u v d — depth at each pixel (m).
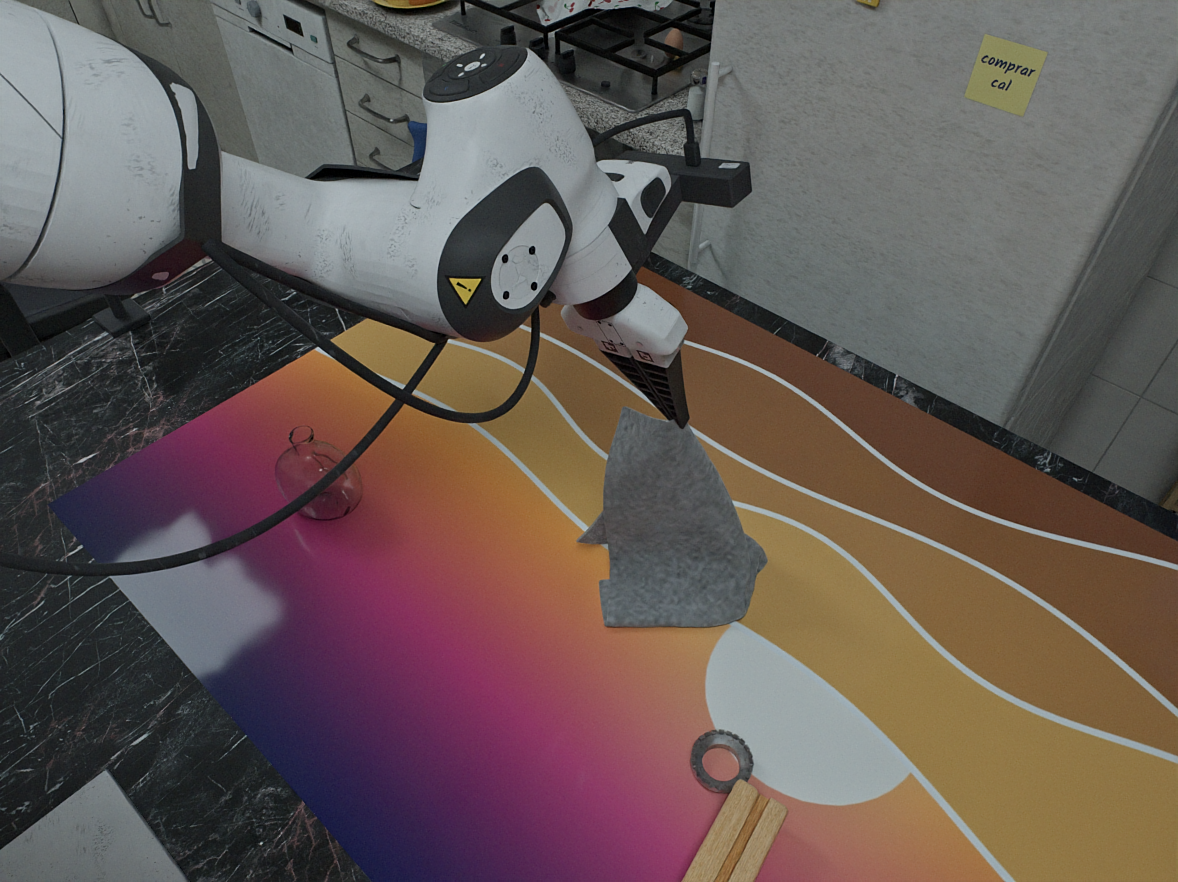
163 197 0.360
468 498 1.055
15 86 0.311
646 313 0.675
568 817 0.797
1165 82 0.921
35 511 1.047
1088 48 0.952
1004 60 1.018
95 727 0.861
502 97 0.511
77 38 0.340
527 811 0.801
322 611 0.948
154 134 0.352
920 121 1.128
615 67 1.726
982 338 1.232
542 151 0.540
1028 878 0.760
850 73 1.161
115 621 0.943
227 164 0.497
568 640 0.921
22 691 0.888
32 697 0.883
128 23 3.039
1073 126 1.004
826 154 1.252
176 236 0.374
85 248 0.349
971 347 1.253
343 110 2.314
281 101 2.526
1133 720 0.857
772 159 1.322
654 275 1.360
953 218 1.167
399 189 0.555
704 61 1.742
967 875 0.761
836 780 0.818
